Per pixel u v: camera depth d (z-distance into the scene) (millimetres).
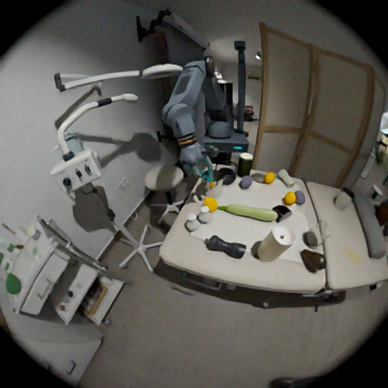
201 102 2013
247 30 963
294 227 456
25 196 410
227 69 3788
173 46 880
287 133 769
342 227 389
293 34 628
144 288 873
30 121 336
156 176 1117
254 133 3426
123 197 1268
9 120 199
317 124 639
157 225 1362
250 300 735
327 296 364
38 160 465
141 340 526
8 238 228
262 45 363
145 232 1213
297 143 829
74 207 773
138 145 1311
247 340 487
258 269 363
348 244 316
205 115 940
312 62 359
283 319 543
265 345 414
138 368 307
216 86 508
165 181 1054
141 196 1545
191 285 888
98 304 599
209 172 485
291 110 647
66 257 395
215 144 814
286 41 306
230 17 665
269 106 638
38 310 162
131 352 424
